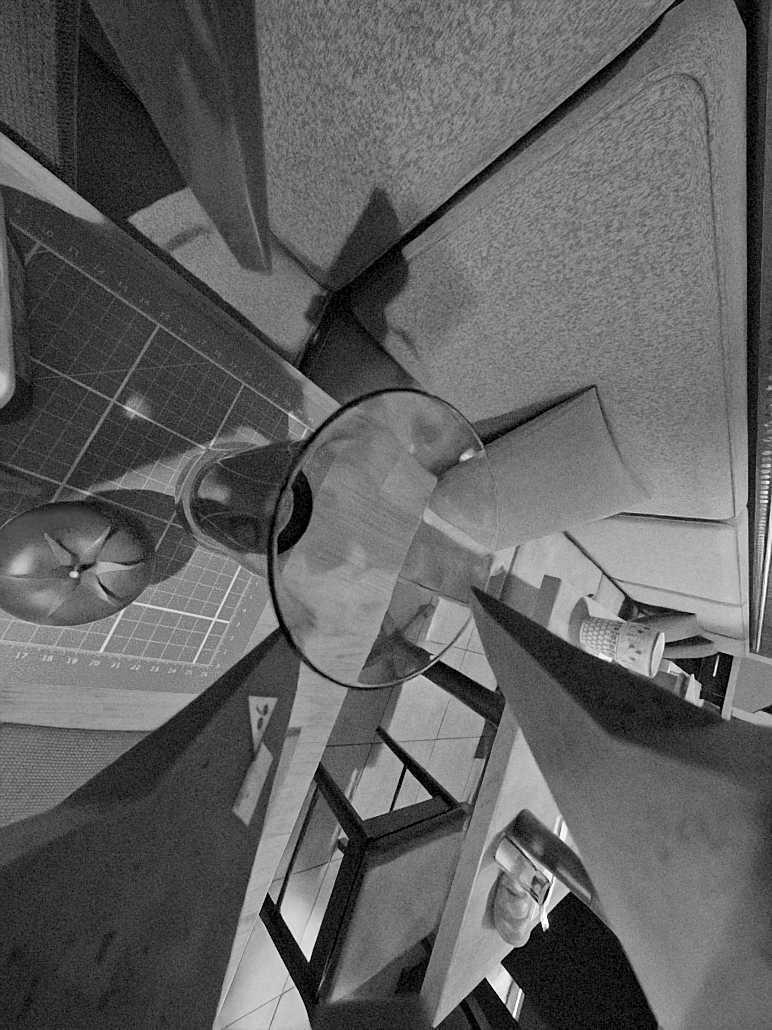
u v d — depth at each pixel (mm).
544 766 69
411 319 507
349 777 1321
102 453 172
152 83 62
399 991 1688
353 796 1350
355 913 770
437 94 269
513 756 532
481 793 541
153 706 203
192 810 56
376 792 1432
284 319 507
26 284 149
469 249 377
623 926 53
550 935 2406
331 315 570
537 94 253
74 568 140
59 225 153
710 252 304
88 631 177
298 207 406
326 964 780
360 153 328
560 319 414
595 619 644
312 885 1270
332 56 272
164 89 62
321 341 563
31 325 151
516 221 333
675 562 1049
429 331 517
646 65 232
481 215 345
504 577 1022
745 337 393
